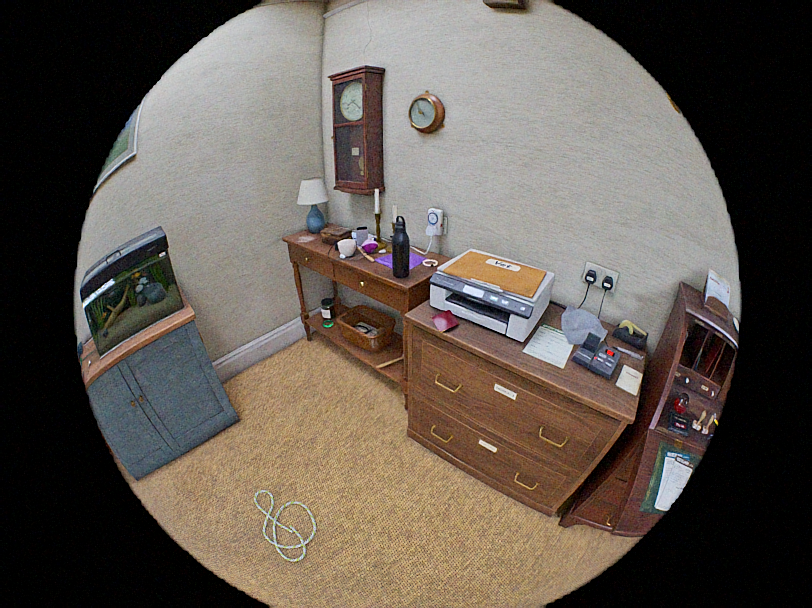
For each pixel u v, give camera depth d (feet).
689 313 2.118
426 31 3.463
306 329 7.191
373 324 6.930
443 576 2.858
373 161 5.041
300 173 5.963
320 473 4.366
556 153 3.304
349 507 3.870
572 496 3.746
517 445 3.445
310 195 5.639
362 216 6.158
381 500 4.006
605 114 2.605
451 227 4.878
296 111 5.247
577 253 3.670
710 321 1.904
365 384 6.185
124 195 3.141
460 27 3.118
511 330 3.329
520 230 4.115
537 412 3.050
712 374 2.110
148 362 3.355
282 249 6.319
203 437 4.520
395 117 4.641
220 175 4.636
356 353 6.067
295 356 6.875
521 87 3.151
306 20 4.103
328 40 4.659
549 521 3.439
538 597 2.116
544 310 3.808
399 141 4.812
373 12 3.722
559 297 4.091
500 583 2.617
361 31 4.116
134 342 3.112
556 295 4.113
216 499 3.555
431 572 2.931
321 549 3.185
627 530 1.228
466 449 4.155
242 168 4.929
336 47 4.642
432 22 3.304
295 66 4.677
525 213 3.960
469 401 3.708
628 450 2.384
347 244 5.175
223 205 4.922
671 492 1.284
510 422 3.375
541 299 3.387
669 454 1.715
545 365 2.986
